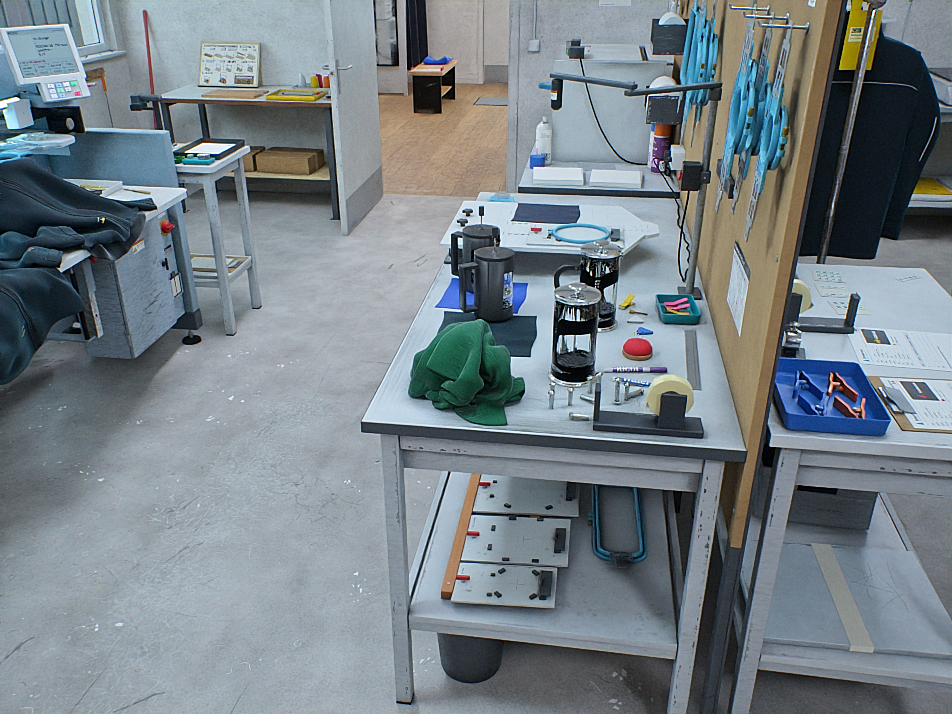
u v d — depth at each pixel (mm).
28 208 2856
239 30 6049
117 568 2631
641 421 1712
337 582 2565
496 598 2031
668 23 3096
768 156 1455
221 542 2739
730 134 1687
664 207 3128
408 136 8374
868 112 2649
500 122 8991
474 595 2045
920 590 2076
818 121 1356
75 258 2791
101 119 5996
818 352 1939
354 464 3140
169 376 3782
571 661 2282
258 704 2162
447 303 2309
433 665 2271
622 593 2087
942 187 5401
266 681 2227
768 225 1580
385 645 2336
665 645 1942
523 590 2050
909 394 1752
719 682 1922
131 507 2912
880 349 1949
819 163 2737
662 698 2172
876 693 2190
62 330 4013
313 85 5820
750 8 1734
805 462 1678
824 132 2693
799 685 2211
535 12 5679
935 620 1987
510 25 5753
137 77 6319
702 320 2202
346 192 5470
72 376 3787
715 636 1865
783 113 1431
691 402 1667
